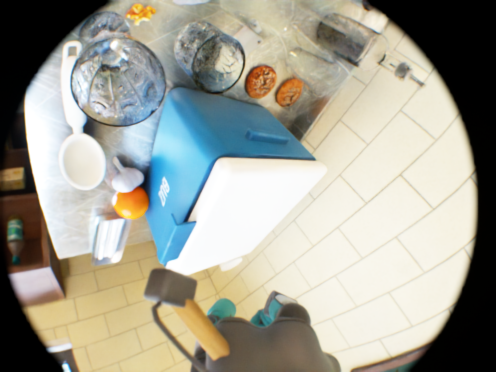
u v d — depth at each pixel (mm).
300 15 345
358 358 527
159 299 102
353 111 483
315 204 595
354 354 536
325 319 604
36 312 655
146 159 447
